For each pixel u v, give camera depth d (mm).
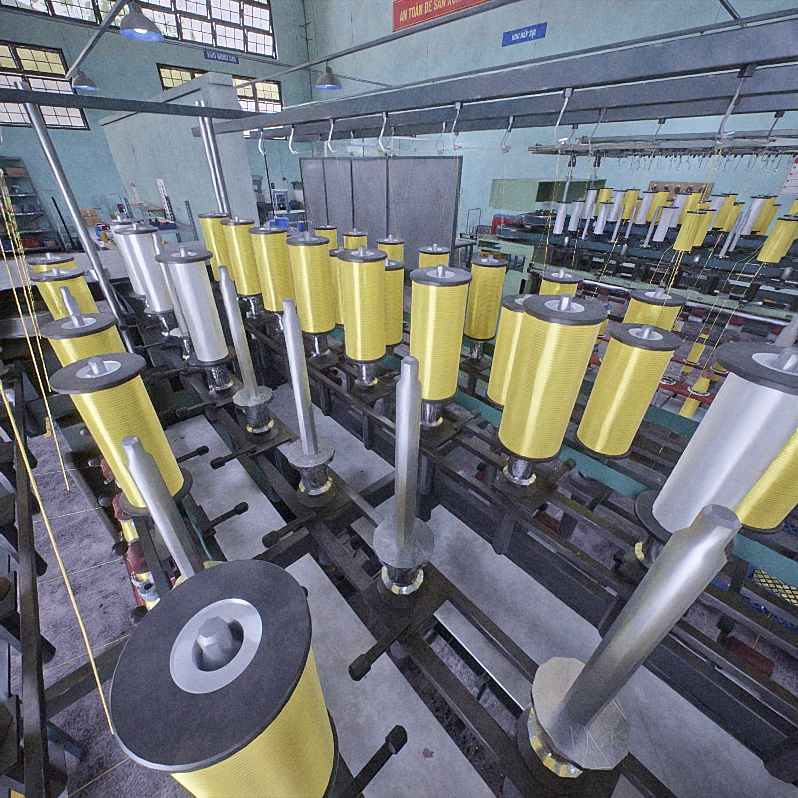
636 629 174
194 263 560
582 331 348
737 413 279
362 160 6222
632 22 5505
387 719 602
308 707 182
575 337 351
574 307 374
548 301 386
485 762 1325
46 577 1899
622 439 515
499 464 550
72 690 451
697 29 4351
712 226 2023
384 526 358
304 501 475
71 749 1283
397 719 602
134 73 8632
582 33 5983
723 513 136
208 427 1262
